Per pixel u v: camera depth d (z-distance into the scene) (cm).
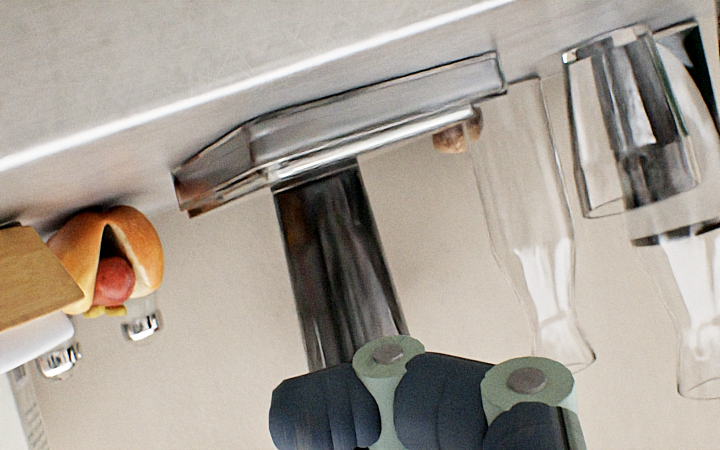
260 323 71.3
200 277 70.4
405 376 11.0
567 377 10.1
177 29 21.0
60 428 68.7
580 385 76.3
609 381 76.8
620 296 76.9
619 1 31.8
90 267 37.5
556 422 9.3
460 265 74.3
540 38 35.4
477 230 74.5
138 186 37.9
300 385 11.3
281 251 71.6
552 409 9.5
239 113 25.1
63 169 23.7
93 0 20.7
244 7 21.3
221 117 24.6
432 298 73.9
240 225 71.0
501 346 75.0
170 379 70.1
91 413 69.1
